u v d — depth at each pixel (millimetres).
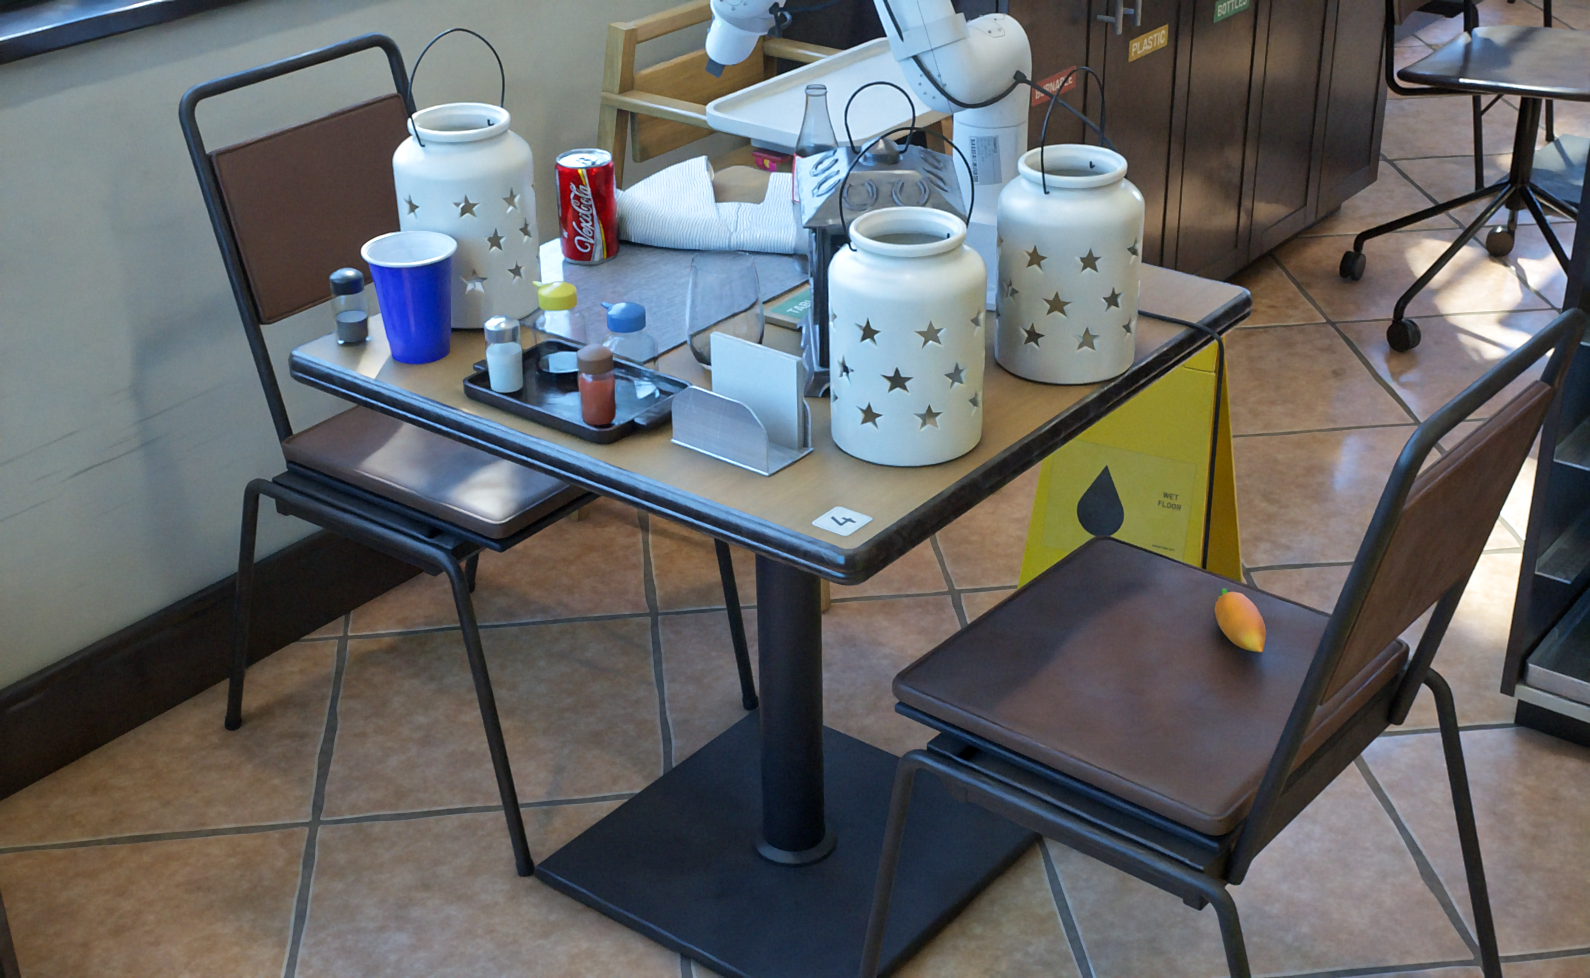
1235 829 1905
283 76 2764
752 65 3244
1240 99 3875
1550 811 2638
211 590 2890
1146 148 3630
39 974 2400
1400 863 2548
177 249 2704
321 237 2621
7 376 2555
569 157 2359
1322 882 2517
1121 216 2012
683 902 2458
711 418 1931
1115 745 1960
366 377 2118
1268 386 3770
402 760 2764
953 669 2083
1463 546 1923
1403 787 2686
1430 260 4303
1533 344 1766
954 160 2270
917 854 2533
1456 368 3829
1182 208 3797
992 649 2115
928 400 1893
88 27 2480
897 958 2370
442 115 2216
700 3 3105
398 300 2105
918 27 2100
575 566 3217
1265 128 3987
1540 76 3734
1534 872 2531
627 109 3008
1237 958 1863
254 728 2835
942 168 2051
